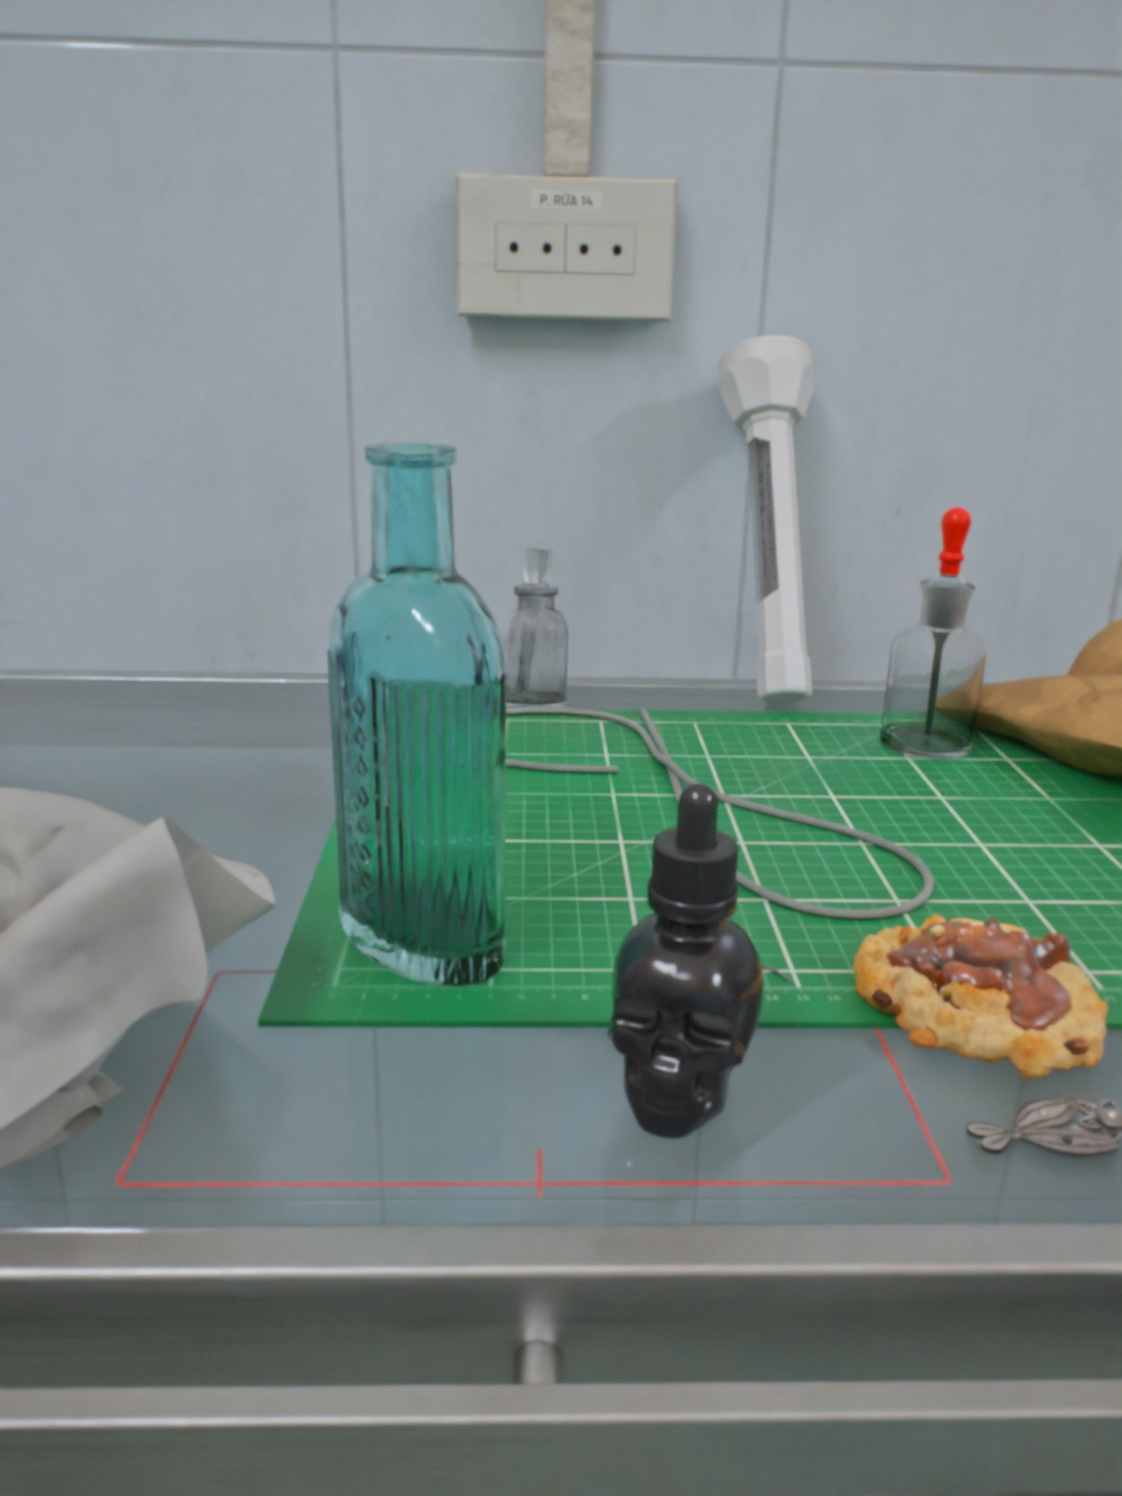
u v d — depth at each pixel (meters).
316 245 0.686
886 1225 0.286
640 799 0.524
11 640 0.764
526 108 0.665
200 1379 0.279
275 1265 0.270
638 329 0.708
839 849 0.480
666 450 0.734
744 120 0.670
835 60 0.661
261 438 0.724
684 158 0.676
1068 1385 0.261
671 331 0.709
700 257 0.695
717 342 0.712
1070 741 0.554
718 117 0.669
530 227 0.664
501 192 0.658
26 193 0.672
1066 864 0.471
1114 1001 0.377
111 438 0.721
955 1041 0.345
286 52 0.651
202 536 0.744
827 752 0.586
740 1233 0.283
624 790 0.533
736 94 0.665
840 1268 0.274
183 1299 0.270
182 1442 0.249
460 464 0.733
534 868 0.457
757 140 0.674
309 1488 0.255
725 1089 0.319
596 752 0.578
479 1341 0.277
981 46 0.661
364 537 0.747
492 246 0.668
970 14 0.655
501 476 0.736
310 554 0.750
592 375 0.717
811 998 0.375
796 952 0.401
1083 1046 0.338
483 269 0.672
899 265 0.700
